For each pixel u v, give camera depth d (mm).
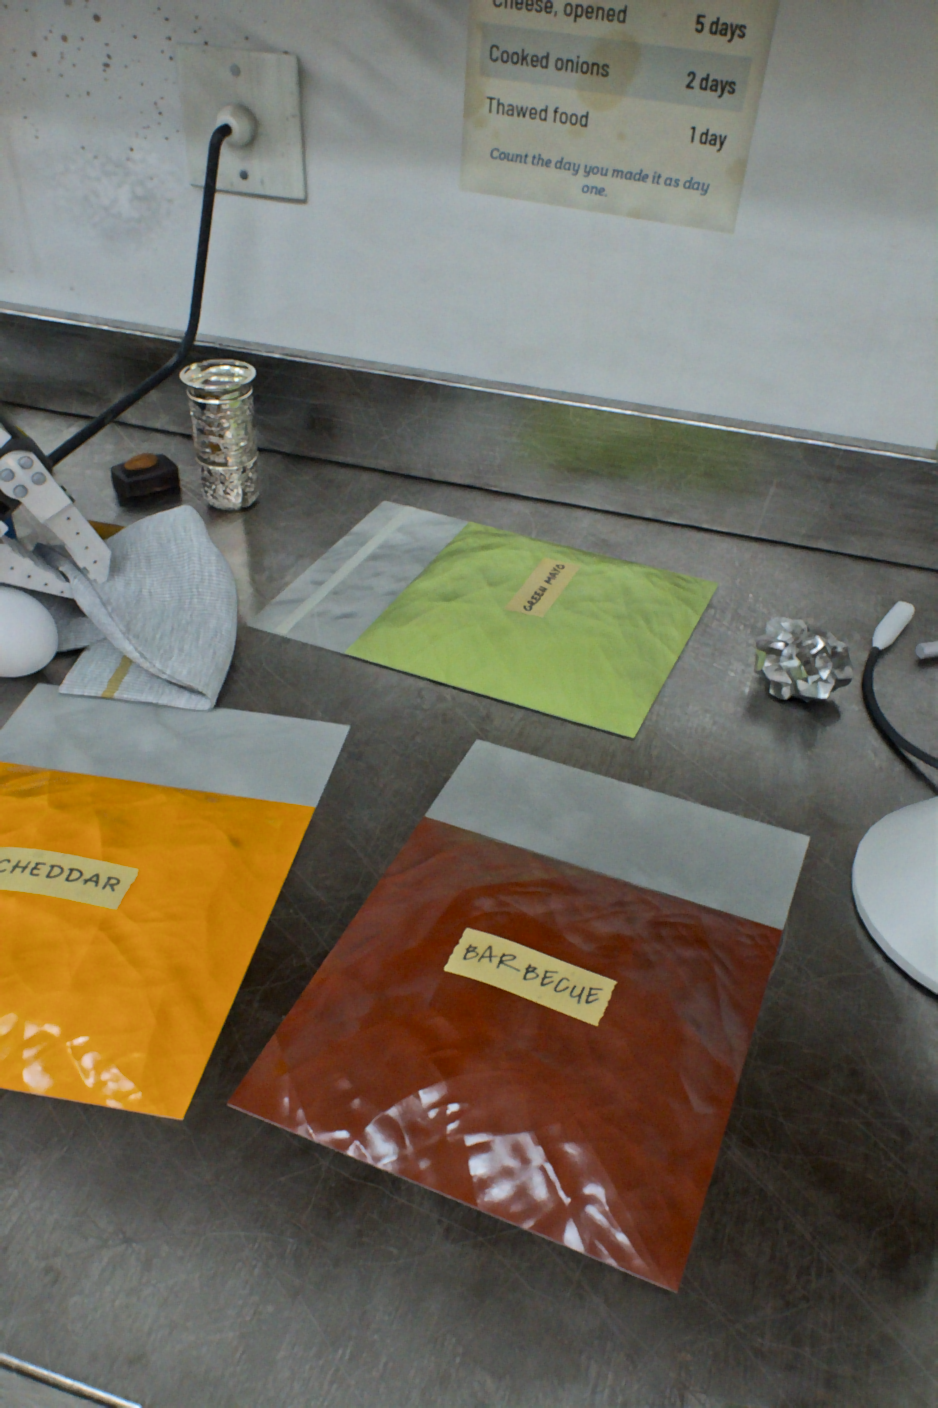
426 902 468
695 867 510
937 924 459
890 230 635
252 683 604
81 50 715
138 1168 391
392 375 752
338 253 738
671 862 512
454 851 499
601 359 724
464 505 762
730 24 602
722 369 705
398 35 655
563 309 714
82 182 764
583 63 633
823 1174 398
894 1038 443
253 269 761
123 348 802
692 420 709
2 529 556
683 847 520
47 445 809
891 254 641
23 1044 416
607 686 595
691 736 582
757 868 511
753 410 714
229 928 466
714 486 728
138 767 549
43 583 592
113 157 747
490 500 769
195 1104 411
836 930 485
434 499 767
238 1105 410
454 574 663
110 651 616
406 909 467
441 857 496
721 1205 388
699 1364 349
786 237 653
